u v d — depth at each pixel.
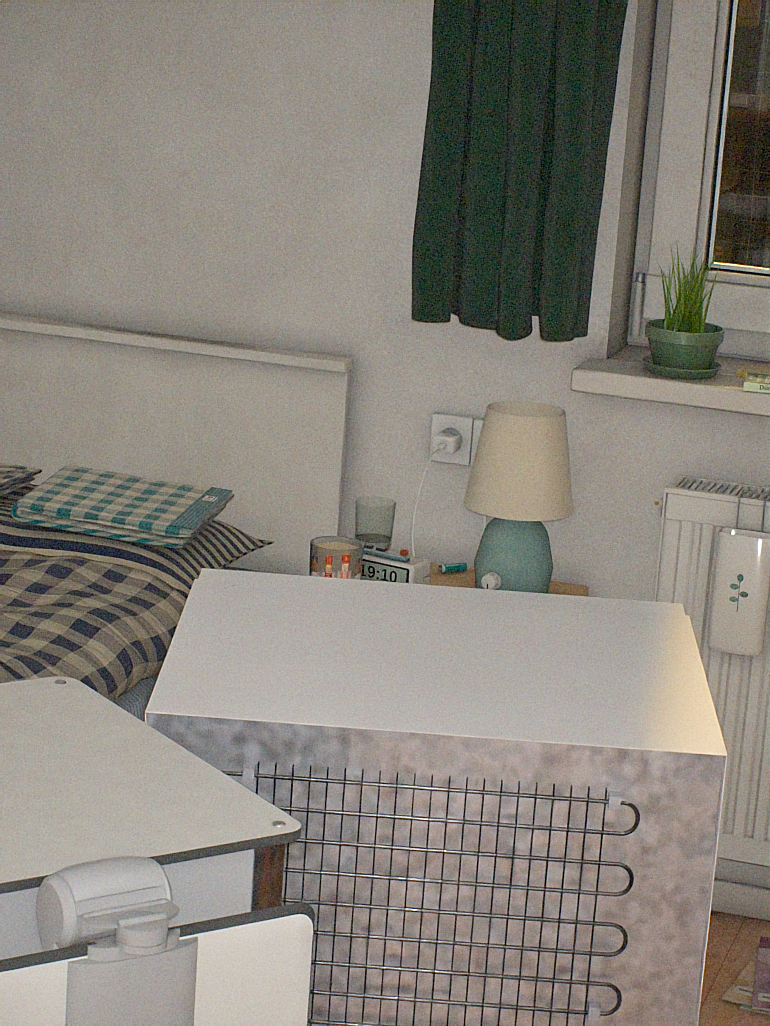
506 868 2.766
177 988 2.103
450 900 2.777
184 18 4.363
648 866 2.759
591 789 2.741
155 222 4.458
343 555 4.100
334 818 2.758
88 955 2.064
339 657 2.927
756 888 4.379
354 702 2.780
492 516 4.156
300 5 4.298
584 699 2.841
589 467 4.321
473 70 4.013
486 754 2.735
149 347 4.437
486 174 4.029
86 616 3.683
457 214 4.103
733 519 4.127
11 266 4.558
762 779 4.206
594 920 2.761
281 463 4.439
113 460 4.533
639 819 2.734
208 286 4.455
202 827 2.252
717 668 4.188
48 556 3.950
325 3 4.284
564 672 2.929
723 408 4.114
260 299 4.431
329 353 4.415
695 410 4.246
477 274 4.073
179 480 4.504
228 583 3.181
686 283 4.133
